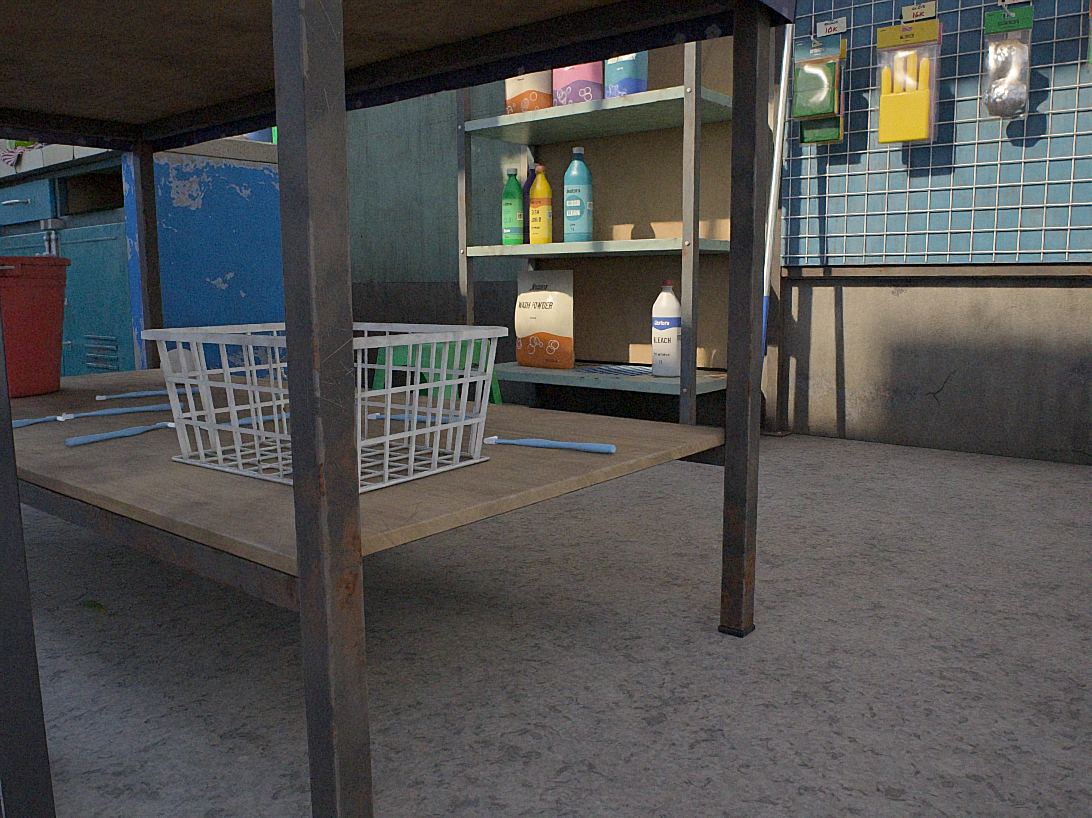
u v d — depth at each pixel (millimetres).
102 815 670
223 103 1550
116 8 1012
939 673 911
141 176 1763
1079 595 1130
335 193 511
